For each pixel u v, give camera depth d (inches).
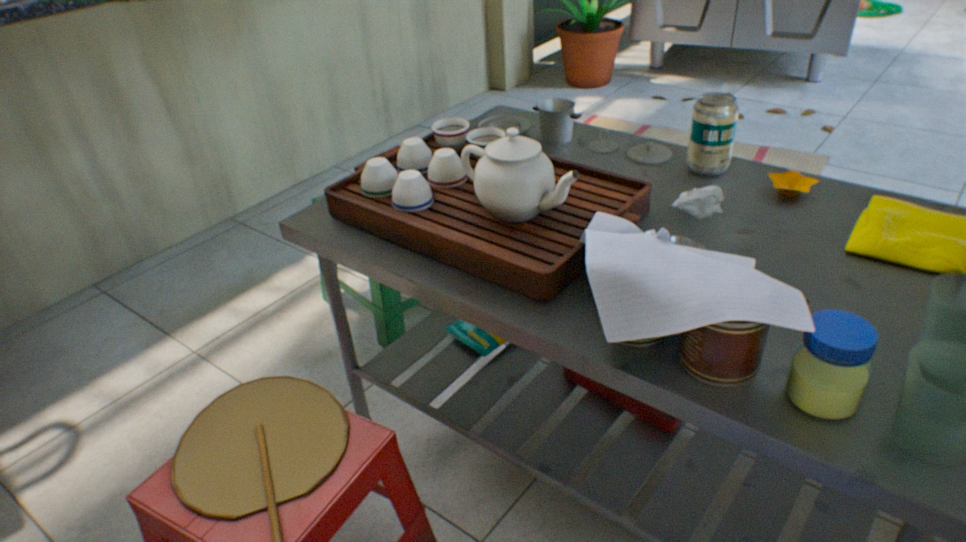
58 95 59.48
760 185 39.79
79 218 64.12
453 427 41.16
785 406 25.53
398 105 92.59
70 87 60.03
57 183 61.65
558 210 36.03
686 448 38.40
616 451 38.49
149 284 66.86
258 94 74.95
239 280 66.56
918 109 91.23
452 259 34.14
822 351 23.49
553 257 32.19
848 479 23.20
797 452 23.99
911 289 30.93
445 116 99.09
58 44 58.28
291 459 33.68
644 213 37.15
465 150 36.34
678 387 26.65
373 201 37.88
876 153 81.31
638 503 43.04
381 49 87.01
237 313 62.10
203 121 70.84
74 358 58.12
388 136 92.94
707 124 39.09
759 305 24.42
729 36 100.27
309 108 80.98
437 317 49.57
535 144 33.88
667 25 103.90
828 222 36.02
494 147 33.68
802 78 103.37
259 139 76.86
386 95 90.23
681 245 34.54
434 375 44.50
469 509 43.36
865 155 81.05
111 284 67.26
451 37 96.70
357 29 82.95
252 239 72.97
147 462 48.14
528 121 48.70
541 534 41.60
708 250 34.48
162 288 66.15
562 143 46.15
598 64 102.38
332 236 37.74
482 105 101.89
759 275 25.83
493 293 32.47
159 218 70.39
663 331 25.83
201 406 52.44
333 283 41.86
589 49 100.61
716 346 25.42
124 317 62.59
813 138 85.77
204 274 67.80
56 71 58.79
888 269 32.28
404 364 45.56
